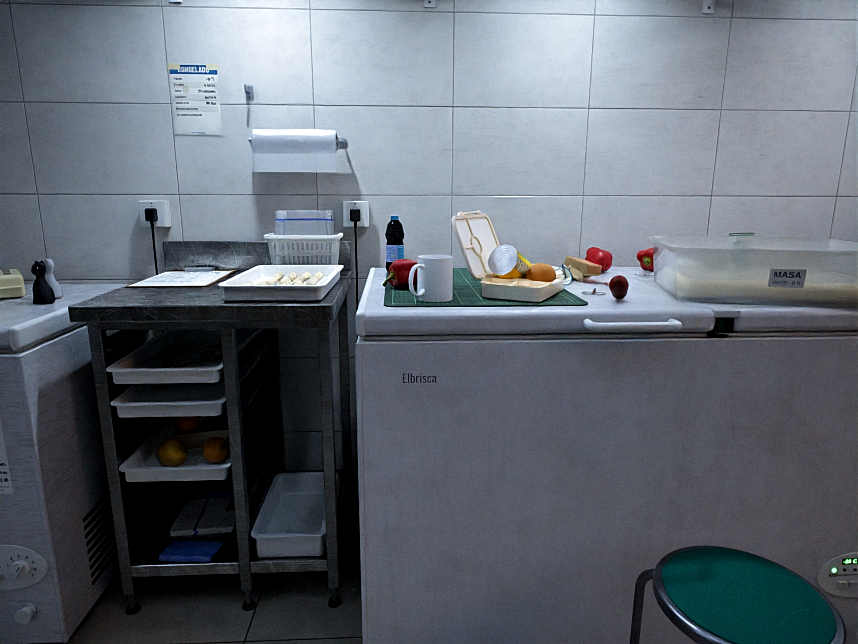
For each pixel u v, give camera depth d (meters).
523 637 1.353
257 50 1.793
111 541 1.660
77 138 1.822
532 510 1.278
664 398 1.235
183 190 1.875
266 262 1.917
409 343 1.176
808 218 2.009
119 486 1.493
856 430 1.277
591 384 1.218
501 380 1.205
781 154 1.954
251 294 1.390
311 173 1.885
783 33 1.866
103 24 1.754
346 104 1.843
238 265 1.914
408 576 1.299
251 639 1.490
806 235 2.022
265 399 1.763
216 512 1.784
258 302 1.388
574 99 1.877
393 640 1.335
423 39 1.812
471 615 1.332
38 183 1.846
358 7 1.781
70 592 1.453
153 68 1.789
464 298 1.297
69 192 1.858
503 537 1.290
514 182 1.927
